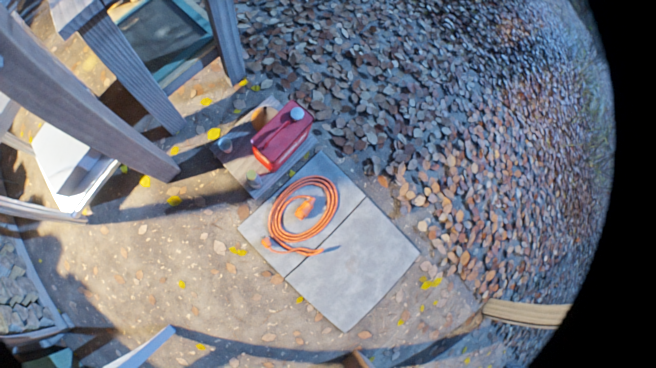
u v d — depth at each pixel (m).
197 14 1.010
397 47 1.519
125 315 0.896
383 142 1.178
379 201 1.084
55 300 0.869
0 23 0.196
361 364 0.735
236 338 0.892
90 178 0.945
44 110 0.378
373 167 1.130
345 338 0.889
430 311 0.906
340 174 1.108
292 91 1.259
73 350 0.772
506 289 0.920
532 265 0.974
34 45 0.321
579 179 1.239
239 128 1.111
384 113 1.260
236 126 1.113
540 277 0.936
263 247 1.014
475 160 1.223
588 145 1.321
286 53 1.360
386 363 0.829
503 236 1.045
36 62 0.304
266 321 0.921
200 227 1.044
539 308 0.483
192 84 1.248
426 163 1.164
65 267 0.939
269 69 1.264
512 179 1.262
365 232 1.031
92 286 0.927
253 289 0.966
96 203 1.059
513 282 0.950
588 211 1.077
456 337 0.837
